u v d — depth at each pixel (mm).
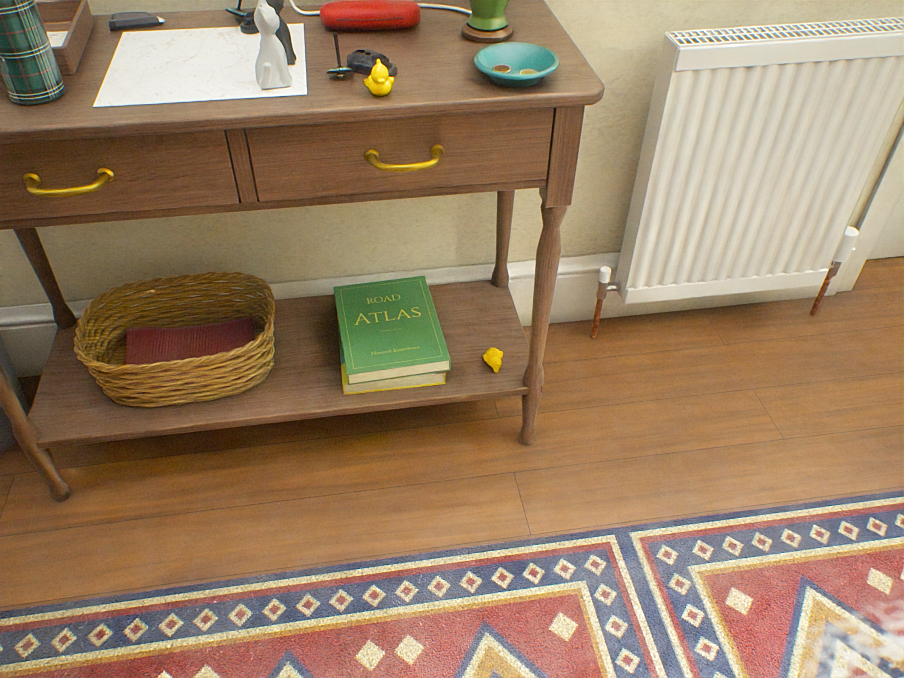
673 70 1382
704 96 1429
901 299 1977
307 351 1564
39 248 1487
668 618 1325
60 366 1529
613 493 1523
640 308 1915
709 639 1297
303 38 1185
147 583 1375
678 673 1255
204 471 1560
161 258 1626
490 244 1735
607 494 1522
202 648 1282
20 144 1004
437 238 1701
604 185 1674
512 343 1584
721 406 1698
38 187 1048
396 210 1635
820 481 1548
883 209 1828
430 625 1313
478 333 1606
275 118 1008
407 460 1582
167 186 1076
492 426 1652
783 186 1594
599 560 1407
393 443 1616
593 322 1829
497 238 1643
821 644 1293
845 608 1341
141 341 1544
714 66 1384
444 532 1455
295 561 1408
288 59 1100
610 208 1718
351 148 1080
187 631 1304
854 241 1759
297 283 1717
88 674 1251
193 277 1547
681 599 1351
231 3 1305
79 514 1483
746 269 1742
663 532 1452
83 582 1377
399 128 1071
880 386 1746
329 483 1539
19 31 952
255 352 1422
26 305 1652
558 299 1851
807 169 1580
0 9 929
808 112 1482
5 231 1528
